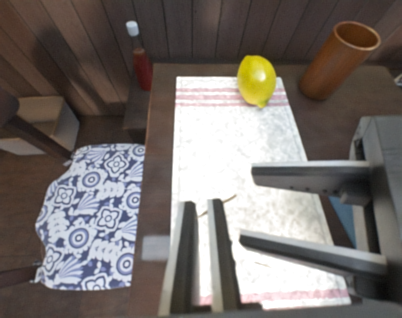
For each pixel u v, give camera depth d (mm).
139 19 708
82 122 1194
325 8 694
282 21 730
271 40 798
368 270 72
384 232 77
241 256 272
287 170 110
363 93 429
